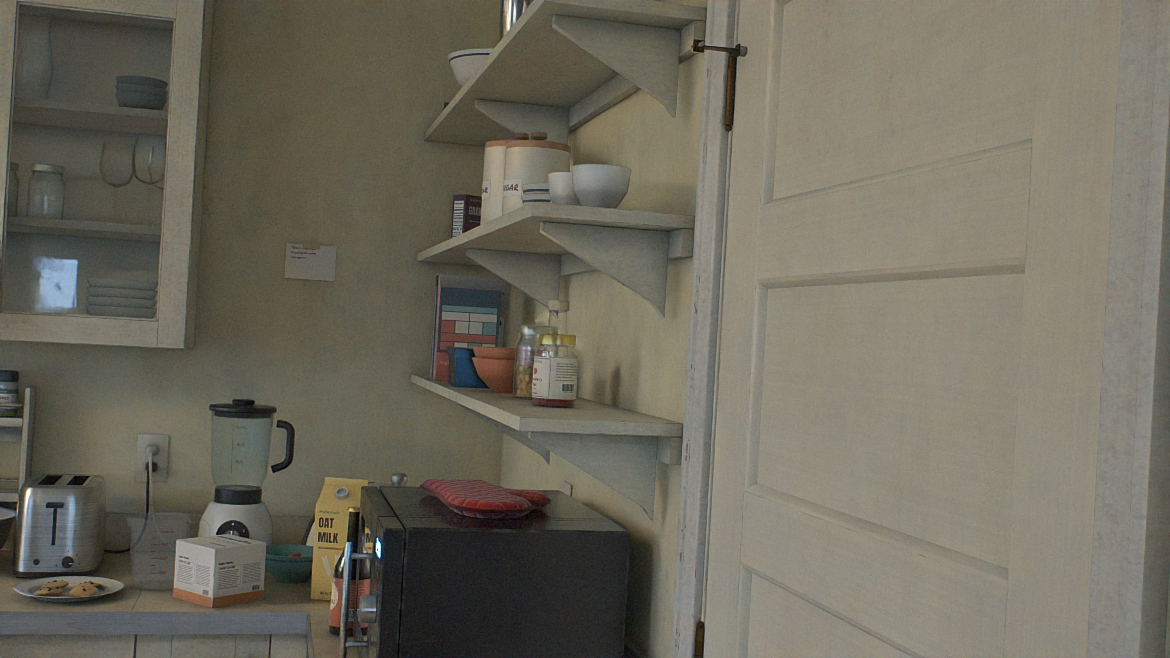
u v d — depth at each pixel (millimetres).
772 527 1487
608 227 1845
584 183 1817
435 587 1807
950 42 1175
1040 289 993
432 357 2867
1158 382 829
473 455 3180
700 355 1720
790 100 1539
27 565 2599
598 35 1839
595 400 2313
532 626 1842
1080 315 942
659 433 1803
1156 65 843
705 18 1814
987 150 1096
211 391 3025
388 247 3124
